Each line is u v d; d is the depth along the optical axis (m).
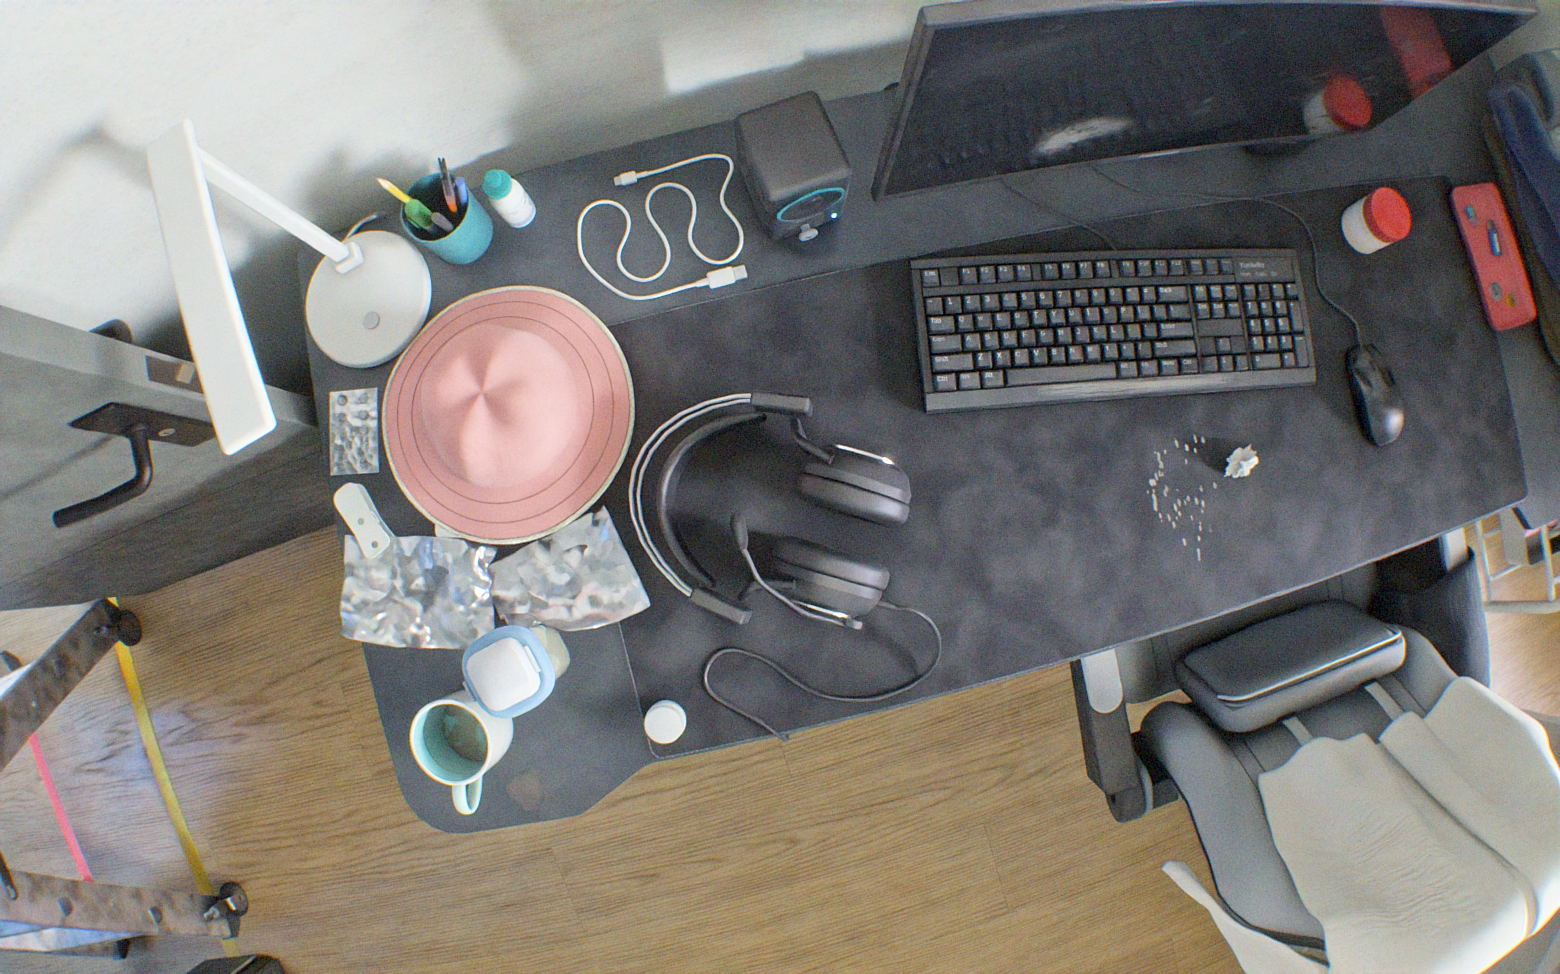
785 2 0.880
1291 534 0.960
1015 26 0.510
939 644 0.928
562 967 1.680
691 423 0.969
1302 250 0.975
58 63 0.514
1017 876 1.684
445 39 0.748
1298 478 0.963
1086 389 0.951
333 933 1.683
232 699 1.706
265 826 1.693
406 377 0.950
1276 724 1.094
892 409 0.968
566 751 0.957
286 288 1.142
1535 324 0.973
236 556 1.664
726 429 0.924
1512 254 0.970
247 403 0.577
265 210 0.760
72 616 1.714
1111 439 0.966
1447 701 0.982
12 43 0.459
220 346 0.579
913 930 1.680
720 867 1.689
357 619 0.927
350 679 1.707
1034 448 0.966
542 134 1.007
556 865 1.690
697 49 0.928
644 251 0.980
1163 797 1.106
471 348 0.879
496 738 0.886
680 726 0.922
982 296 0.953
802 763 1.697
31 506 0.807
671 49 0.911
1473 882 0.718
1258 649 1.146
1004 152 0.739
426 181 0.897
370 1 0.648
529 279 0.979
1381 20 0.530
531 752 0.958
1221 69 0.613
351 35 0.682
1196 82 0.636
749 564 0.829
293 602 1.714
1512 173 0.959
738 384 0.970
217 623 1.713
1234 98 0.679
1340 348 0.969
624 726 0.958
